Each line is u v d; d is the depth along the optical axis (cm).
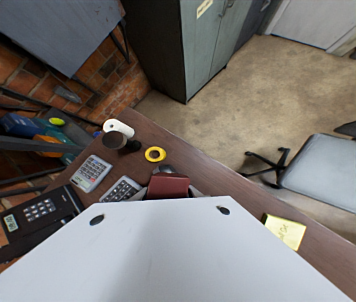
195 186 23.7
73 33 40.4
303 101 82.9
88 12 39.0
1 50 43.1
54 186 32.2
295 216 19.6
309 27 77.2
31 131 52.6
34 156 55.0
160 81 89.8
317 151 42.0
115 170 28.2
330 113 78.8
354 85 77.2
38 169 49.7
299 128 82.1
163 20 43.5
